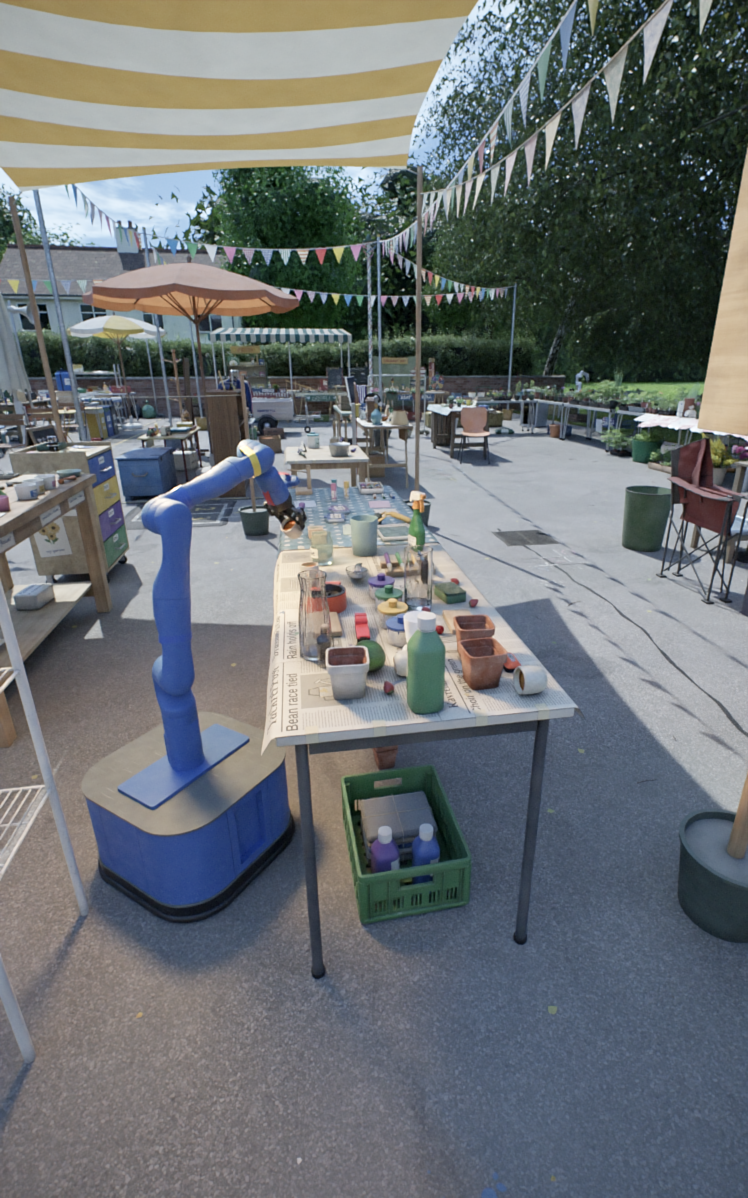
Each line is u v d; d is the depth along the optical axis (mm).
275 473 1645
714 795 1969
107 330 12203
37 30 2060
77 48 2153
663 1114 1129
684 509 3812
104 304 7096
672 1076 1189
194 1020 1292
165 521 1366
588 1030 1272
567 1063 1212
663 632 3180
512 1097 1155
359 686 1196
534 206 13434
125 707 2484
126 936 1484
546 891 1609
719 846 1510
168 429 7300
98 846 1611
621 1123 1115
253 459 1539
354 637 1487
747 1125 1112
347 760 2147
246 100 2586
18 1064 1211
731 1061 1215
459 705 1187
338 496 3115
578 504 6151
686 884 1510
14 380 7565
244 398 4685
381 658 1288
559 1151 1076
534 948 1451
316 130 3070
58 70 2325
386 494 3163
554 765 2119
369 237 12442
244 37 2075
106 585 3427
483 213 14987
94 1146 1083
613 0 9123
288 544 2270
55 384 16559
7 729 2217
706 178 8856
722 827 1572
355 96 2677
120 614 3422
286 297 6935
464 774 2072
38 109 2689
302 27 2054
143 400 17093
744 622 3303
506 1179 1039
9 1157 1068
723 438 8270
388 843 1534
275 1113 1131
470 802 1939
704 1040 1253
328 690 1243
